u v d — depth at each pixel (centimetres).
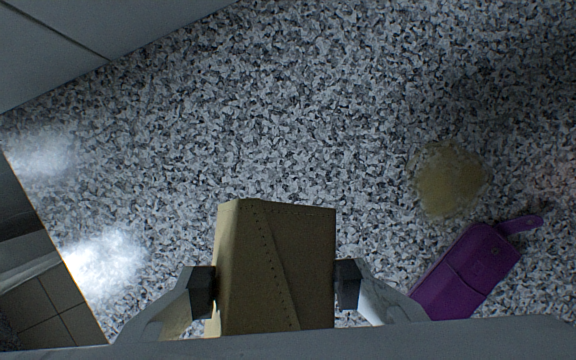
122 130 27.5
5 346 105.2
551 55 28.1
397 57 27.7
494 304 29.9
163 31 26.3
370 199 28.7
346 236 28.9
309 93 27.7
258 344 7.8
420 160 28.5
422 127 28.3
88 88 27.1
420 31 27.6
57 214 27.9
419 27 27.6
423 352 7.6
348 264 12.7
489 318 8.8
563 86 28.4
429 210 28.9
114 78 27.1
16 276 51.6
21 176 27.5
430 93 28.1
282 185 28.3
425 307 28.2
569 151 28.9
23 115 27.1
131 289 28.7
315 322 12.8
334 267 13.1
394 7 27.4
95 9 20.2
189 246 28.5
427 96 28.1
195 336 29.2
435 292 28.2
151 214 28.2
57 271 103.7
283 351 7.5
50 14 18.9
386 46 27.6
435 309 28.2
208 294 11.3
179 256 28.6
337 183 28.5
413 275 29.4
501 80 28.2
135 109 27.4
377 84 27.9
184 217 28.3
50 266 82.6
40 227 102.4
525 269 29.7
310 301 12.9
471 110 28.3
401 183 28.7
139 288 28.7
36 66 23.1
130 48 26.5
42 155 27.4
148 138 27.6
